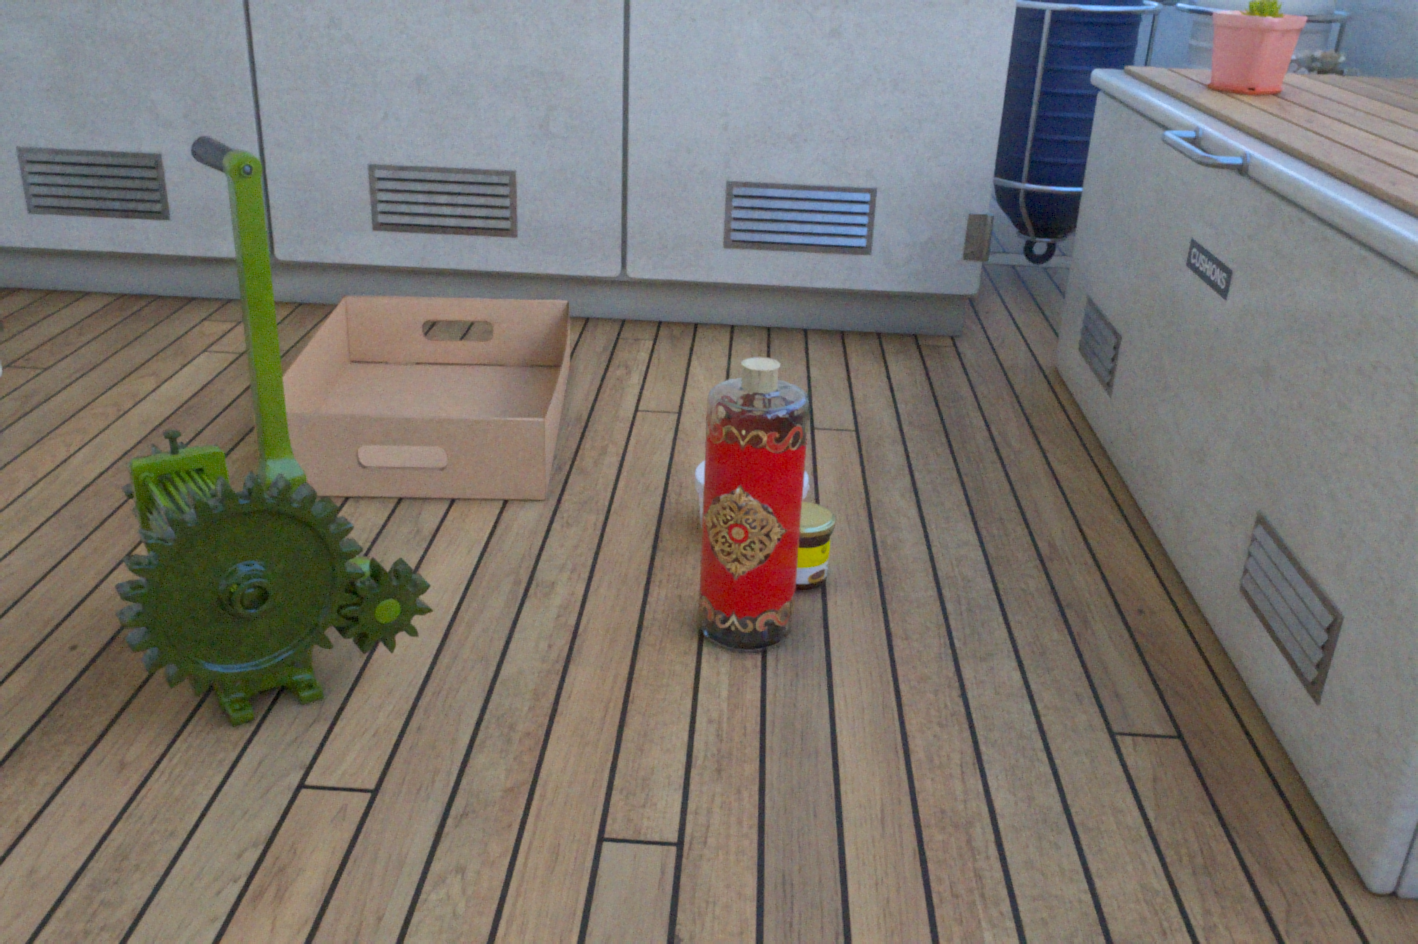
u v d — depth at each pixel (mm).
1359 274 942
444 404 1649
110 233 1935
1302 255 1043
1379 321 908
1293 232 1063
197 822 909
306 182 1887
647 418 1638
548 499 1409
